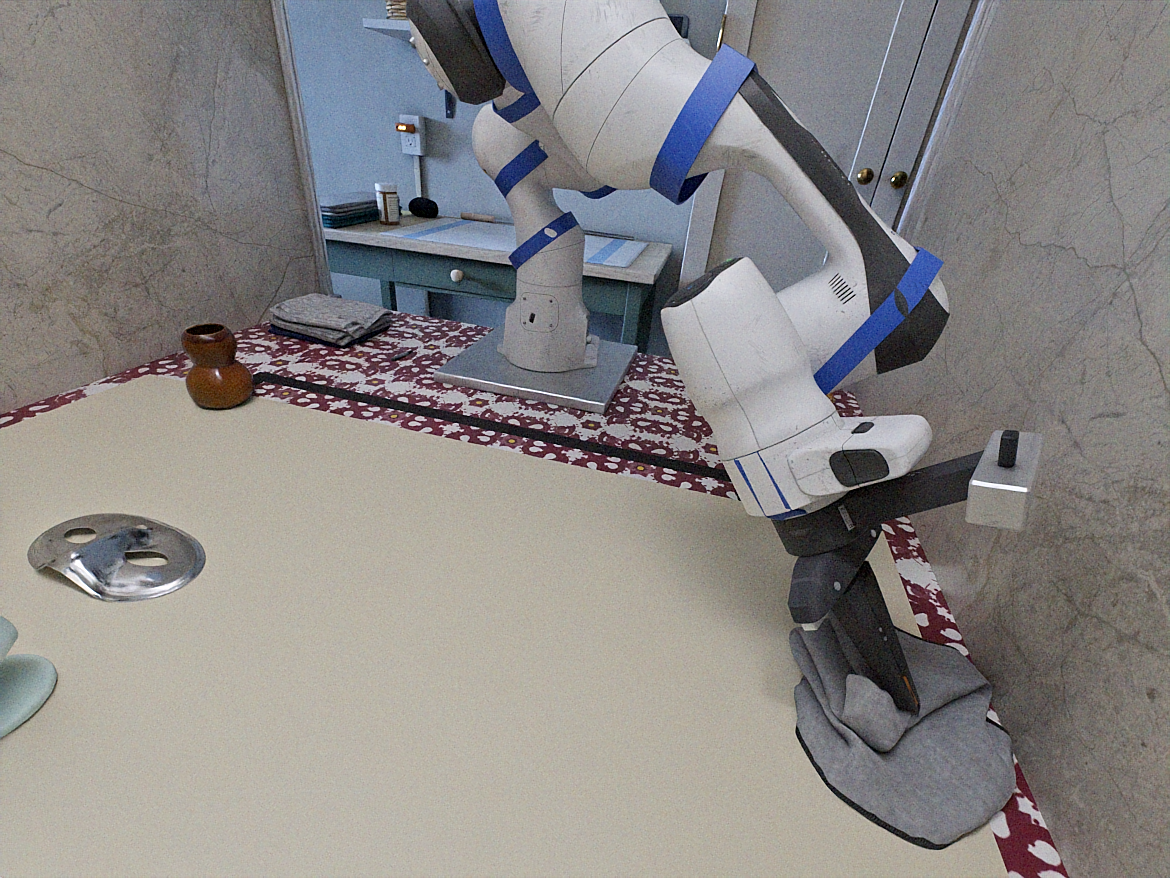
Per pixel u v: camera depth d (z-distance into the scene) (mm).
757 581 526
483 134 759
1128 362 362
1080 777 332
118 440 645
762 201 1254
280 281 1062
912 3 1027
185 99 815
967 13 1017
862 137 1146
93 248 737
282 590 466
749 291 352
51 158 672
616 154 389
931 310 366
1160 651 297
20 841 296
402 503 585
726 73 354
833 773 365
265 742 353
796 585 357
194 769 335
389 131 1821
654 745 374
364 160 1888
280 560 496
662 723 388
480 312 2068
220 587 463
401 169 1874
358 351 954
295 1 1696
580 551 542
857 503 356
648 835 325
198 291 898
